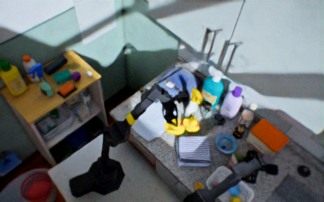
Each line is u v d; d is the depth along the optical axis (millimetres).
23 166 2481
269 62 1074
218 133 1724
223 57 1231
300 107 1093
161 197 1662
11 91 1764
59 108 2214
